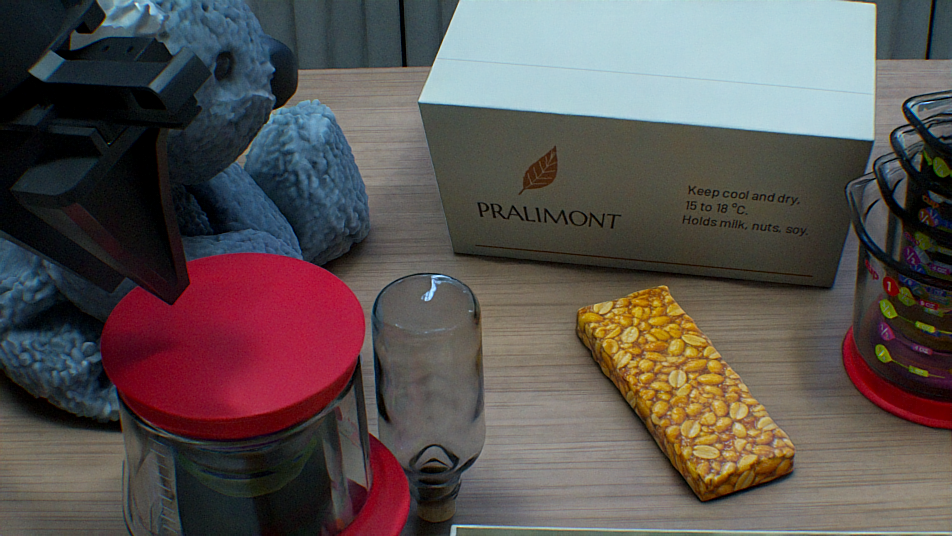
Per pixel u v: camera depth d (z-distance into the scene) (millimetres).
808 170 785
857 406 764
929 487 724
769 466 721
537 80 809
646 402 748
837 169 782
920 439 747
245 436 591
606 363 778
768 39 836
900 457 738
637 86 804
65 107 538
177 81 505
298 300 630
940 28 2305
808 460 739
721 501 721
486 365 791
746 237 817
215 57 715
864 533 624
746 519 712
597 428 757
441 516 713
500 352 798
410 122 947
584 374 785
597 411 766
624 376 762
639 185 808
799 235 811
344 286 636
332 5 2277
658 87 803
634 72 813
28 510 721
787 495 723
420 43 2305
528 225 835
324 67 2327
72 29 545
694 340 778
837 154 776
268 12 2275
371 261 852
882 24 2295
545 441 751
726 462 718
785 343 799
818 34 839
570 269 844
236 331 617
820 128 775
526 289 833
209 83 713
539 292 831
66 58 555
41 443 753
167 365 603
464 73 815
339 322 620
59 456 747
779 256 821
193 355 607
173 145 717
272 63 736
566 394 775
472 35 842
